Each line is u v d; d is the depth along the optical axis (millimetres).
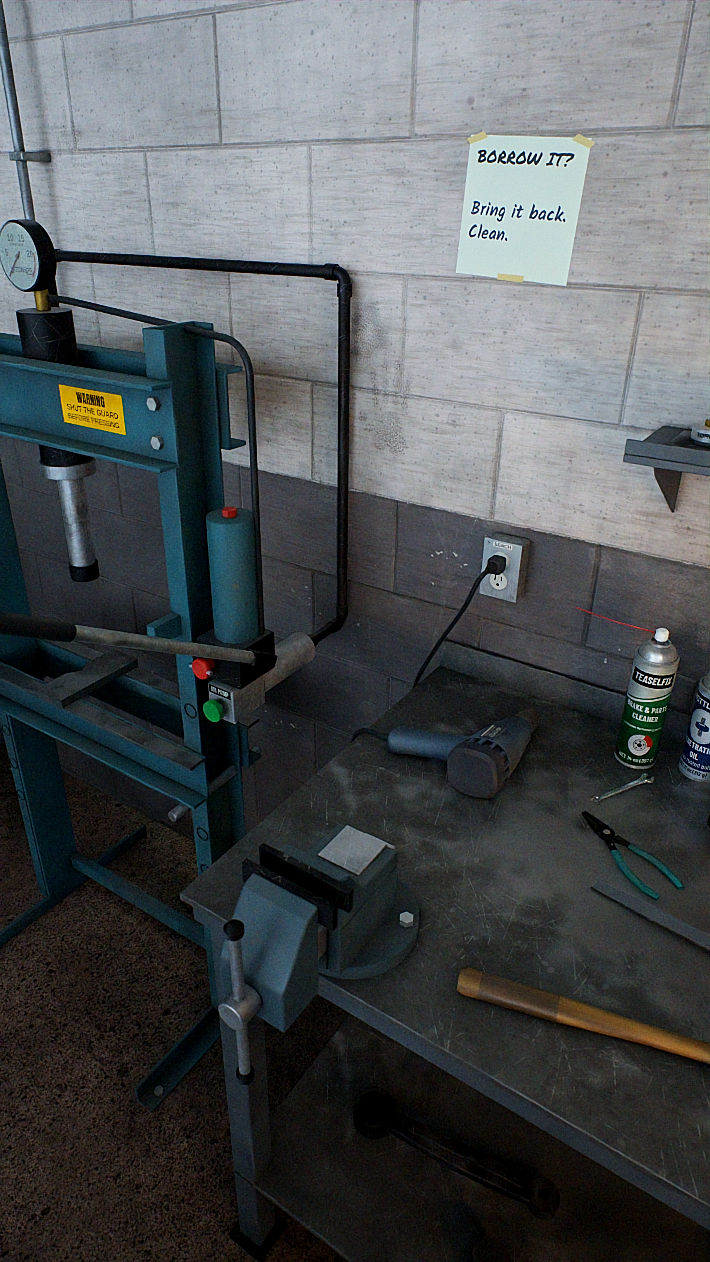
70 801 2621
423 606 1619
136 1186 1597
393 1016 926
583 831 1203
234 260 1515
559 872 1128
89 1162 1636
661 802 1263
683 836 1195
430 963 991
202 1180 1608
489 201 1244
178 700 1698
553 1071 869
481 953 1005
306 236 1446
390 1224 1343
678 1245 1319
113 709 2422
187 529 1384
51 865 2171
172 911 2050
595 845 1177
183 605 1391
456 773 1258
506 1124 1491
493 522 1460
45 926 2168
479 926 1043
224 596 1355
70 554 1575
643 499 1289
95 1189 1591
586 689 1462
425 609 1619
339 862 967
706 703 1252
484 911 1065
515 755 1283
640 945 1018
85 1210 1558
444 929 1038
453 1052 887
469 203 1262
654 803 1261
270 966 846
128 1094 1761
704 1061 867
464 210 1271
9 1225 1534
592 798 1261
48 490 2179
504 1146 1456
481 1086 898
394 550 1610
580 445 1313
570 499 1358
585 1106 835
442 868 1133
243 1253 1496
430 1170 1419
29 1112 1724
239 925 797
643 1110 832
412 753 1342
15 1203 1568
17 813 2567
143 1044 1866
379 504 1583
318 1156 1438
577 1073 867
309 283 1479
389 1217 1352
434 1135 1442
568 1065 875
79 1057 1836
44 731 1751
